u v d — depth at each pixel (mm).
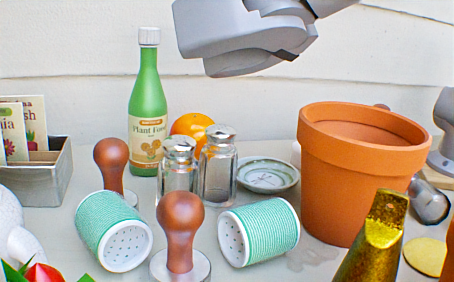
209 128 423
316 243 392
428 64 743
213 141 418
